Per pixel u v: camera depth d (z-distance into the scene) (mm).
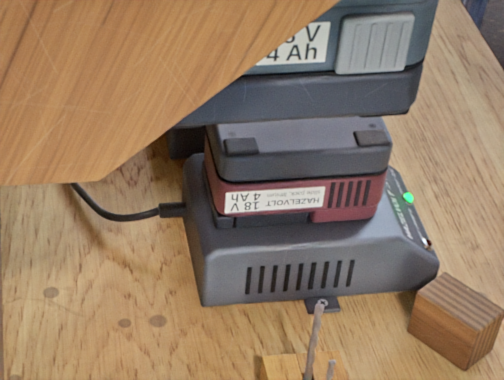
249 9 282
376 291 723
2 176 309
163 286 724
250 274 691
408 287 725
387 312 715
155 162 823
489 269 750
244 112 406
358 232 692
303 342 691
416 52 399
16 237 753
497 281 741
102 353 677
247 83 397
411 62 402
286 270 693
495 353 692
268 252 680
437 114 884
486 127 874
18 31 276
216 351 682
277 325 702
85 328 692
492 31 2769
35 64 284
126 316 702
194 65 292
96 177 314
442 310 664
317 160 655
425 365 681
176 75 293
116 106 297
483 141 859
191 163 741
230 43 288
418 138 859
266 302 717
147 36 283
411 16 383
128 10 277
